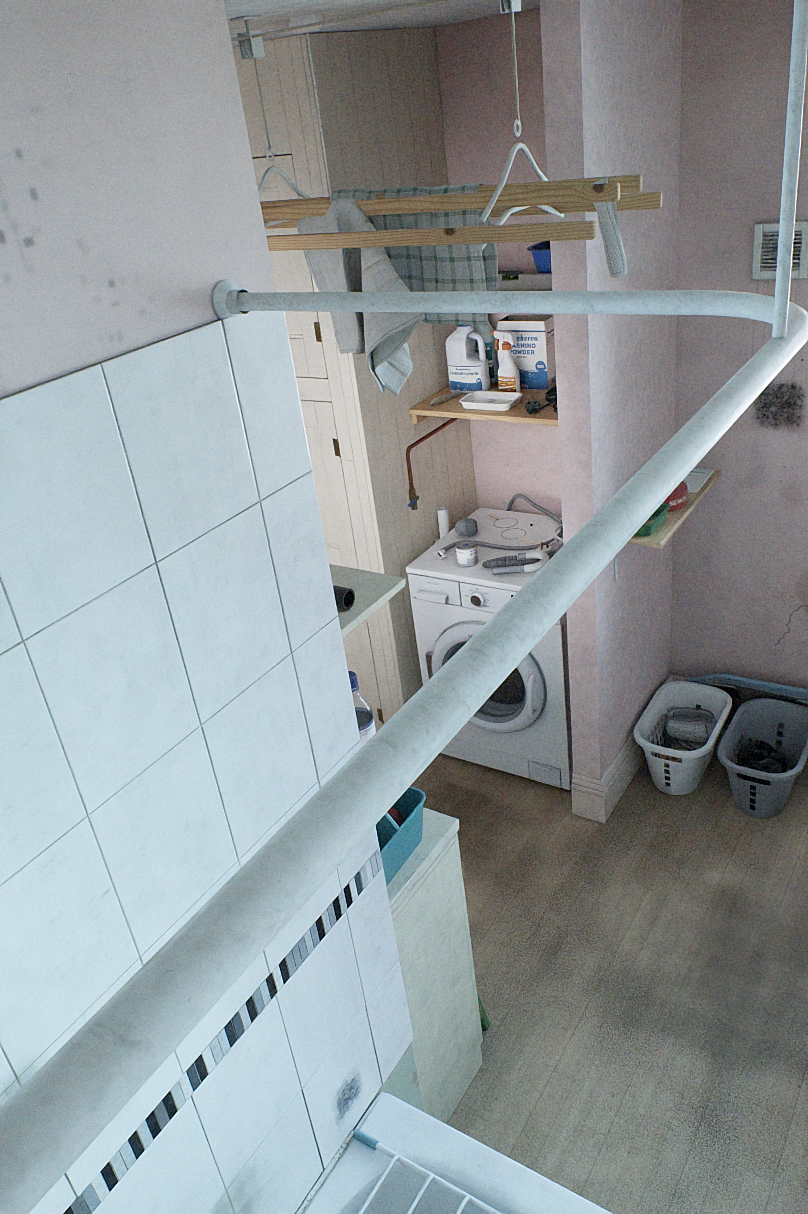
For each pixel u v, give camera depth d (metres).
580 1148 2.363
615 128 2.474
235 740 1.376
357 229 2.006
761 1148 2.310
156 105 1.081
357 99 2.861
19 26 0.929
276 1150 1.662
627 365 2.837
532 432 3.643
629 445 2.969
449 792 3.616
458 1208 1.819
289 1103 1.671
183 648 1.254
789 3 2.575
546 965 2.860
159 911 1.303
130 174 1.067
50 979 1.159
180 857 1.320
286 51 2.681
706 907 2.981
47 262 0.999
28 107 0.951
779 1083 2.448
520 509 3.842
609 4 2.320
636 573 3.243
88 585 1.105
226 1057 1.490
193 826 1.332
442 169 3.308
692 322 3.117
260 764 1.435
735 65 2.712
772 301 0.830
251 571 1.342
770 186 2.807
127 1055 0.236
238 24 2.127
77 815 1.150
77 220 1.020
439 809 3.538
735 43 2.686
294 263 3.012
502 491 3.848
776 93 2.689
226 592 1.306
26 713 1.062
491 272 2.039
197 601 1.261
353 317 2.056
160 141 1.094
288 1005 1.614
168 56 1.083
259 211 1.247
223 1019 1.468
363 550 3.443
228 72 1.162
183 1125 1.429
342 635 1.678
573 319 2.559
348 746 1.633
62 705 1.103
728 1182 2.250
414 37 3.045
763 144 2.766
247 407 1.278
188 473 1.207
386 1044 1.947
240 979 1.487
